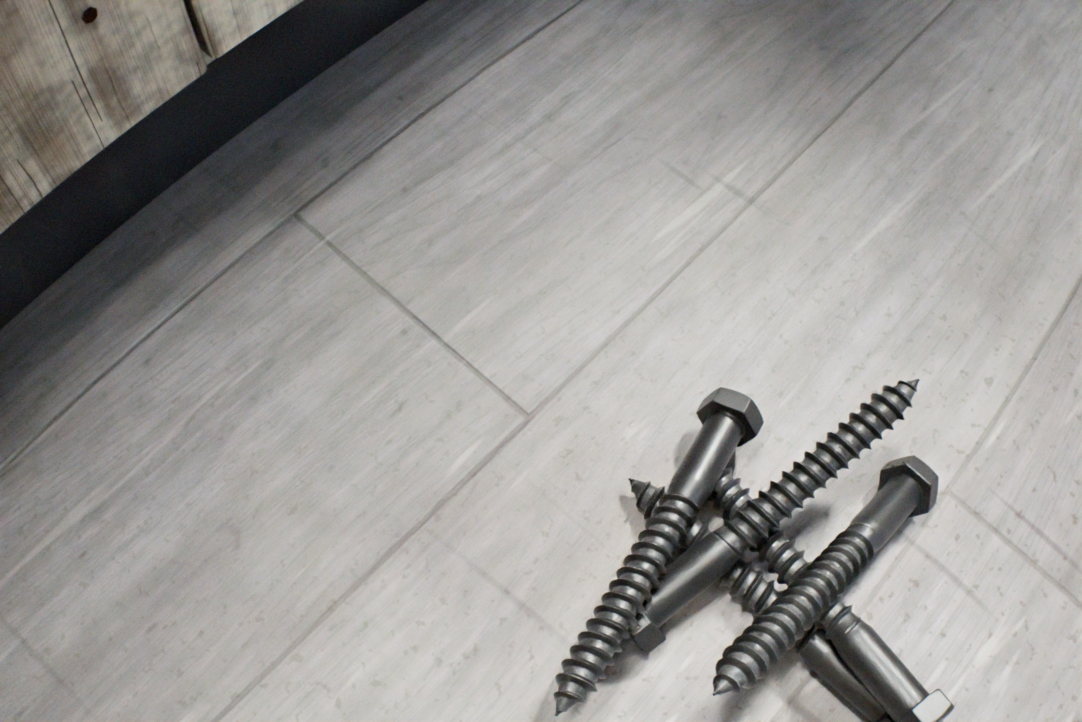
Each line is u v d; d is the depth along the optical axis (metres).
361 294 0.418
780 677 0.344
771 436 0.390
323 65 0.477
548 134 0.462
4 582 0.352
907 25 0.510
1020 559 0.364
